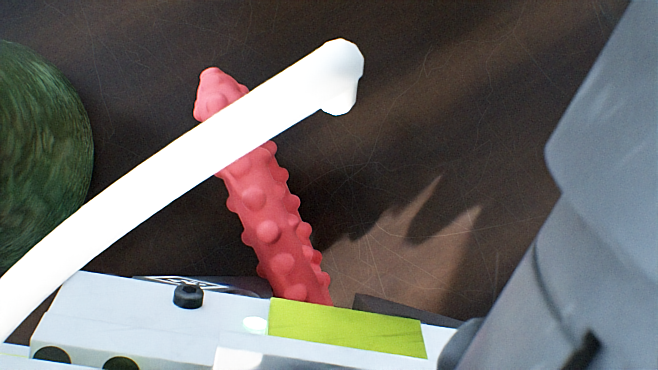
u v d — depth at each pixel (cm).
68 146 26.7
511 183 28.1
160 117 28.2
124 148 28.2
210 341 18.0
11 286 10.8
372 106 28.2
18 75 25.2
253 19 28.4
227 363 16.1
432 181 28.1
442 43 28.3
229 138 9.8
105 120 28.2
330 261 28.0
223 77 24.2
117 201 10.3
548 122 28.1
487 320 6.4
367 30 28.3
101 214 10.3
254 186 22.8
